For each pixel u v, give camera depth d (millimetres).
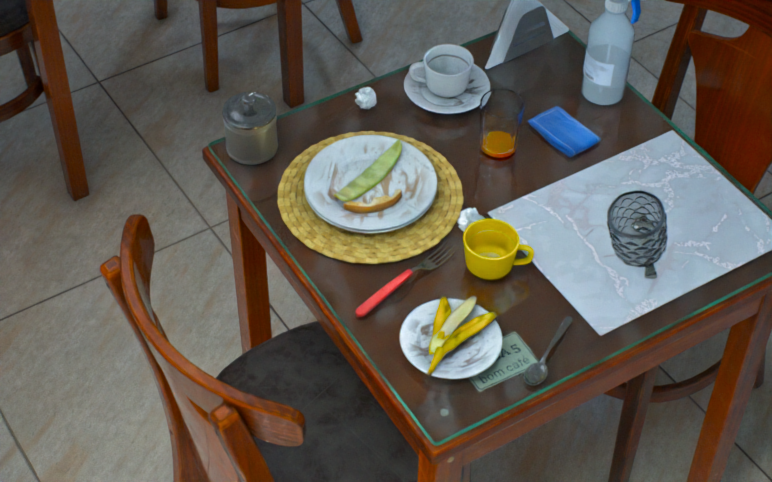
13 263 3091
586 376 1898
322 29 3666
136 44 3622
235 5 3346
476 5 3738
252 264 2351
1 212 3200
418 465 1946
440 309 1933
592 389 1991
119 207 3212
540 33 2361
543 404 1878
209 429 1902
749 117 2482
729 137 2536
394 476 2125
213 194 3242
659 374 2881
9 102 3064
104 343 2935
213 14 3338
